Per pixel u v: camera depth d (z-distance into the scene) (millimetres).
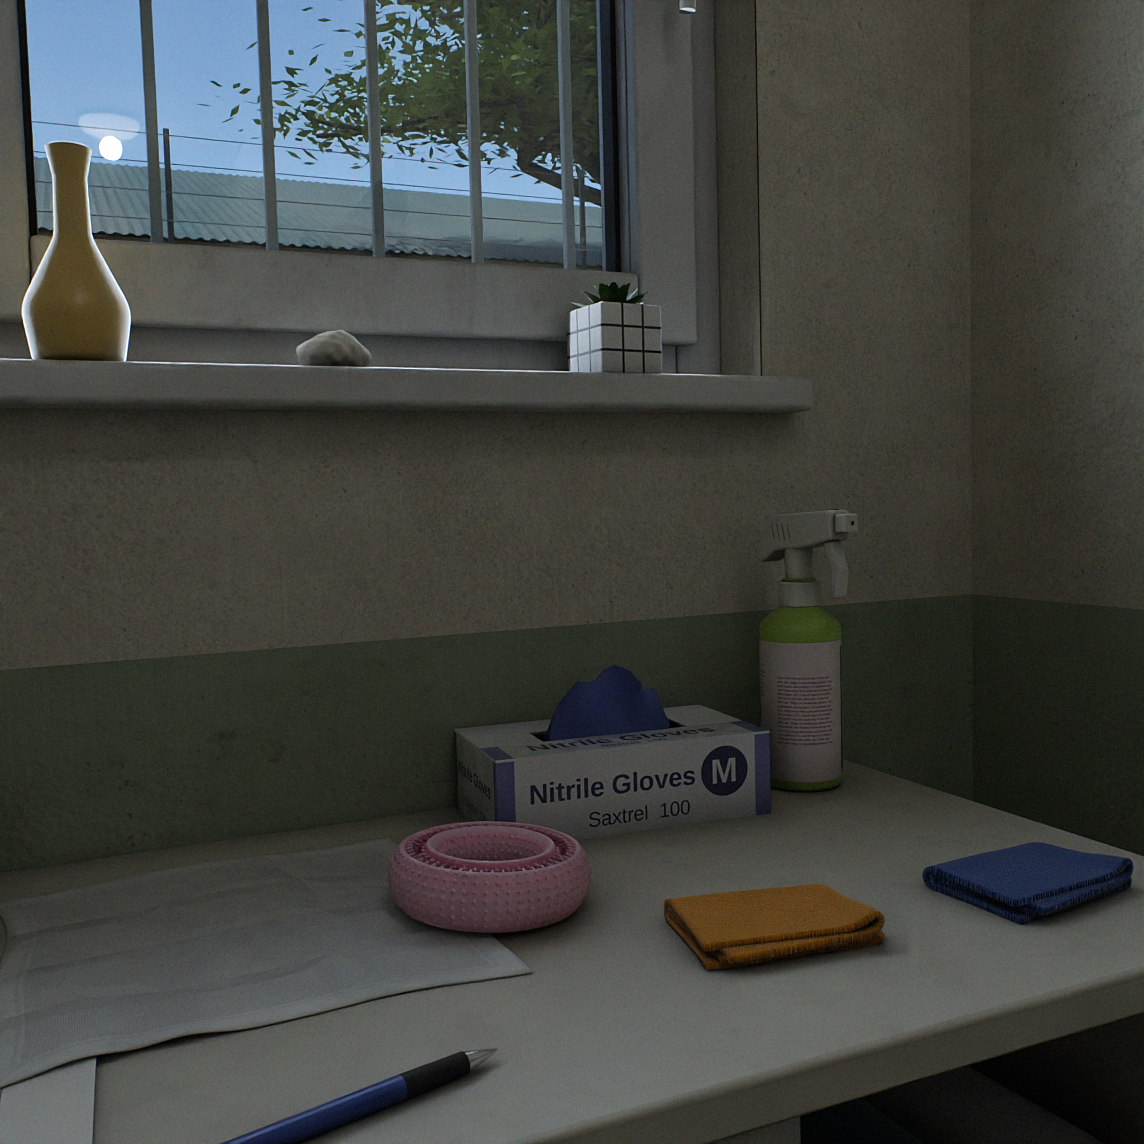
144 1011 545
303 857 776
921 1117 774
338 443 854
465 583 901
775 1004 537
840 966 578
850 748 1066
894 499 1074
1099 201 960
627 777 814
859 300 1047
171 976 586
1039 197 1018
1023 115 1030
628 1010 535
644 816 821
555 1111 449
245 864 764
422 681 890
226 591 825
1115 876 667
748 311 1019
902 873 715
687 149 1013
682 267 1016
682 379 928
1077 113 976
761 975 570
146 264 832
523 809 788
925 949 596
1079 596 999
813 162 1019
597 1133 440
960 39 1081
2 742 769
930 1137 763
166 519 806
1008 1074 833
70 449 778
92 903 698
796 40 1005
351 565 862
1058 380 1009
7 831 773
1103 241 958
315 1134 433
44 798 781
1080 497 993
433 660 893
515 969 581
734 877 716
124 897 707
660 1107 453
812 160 1018
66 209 760
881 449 1065
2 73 788
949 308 1091
